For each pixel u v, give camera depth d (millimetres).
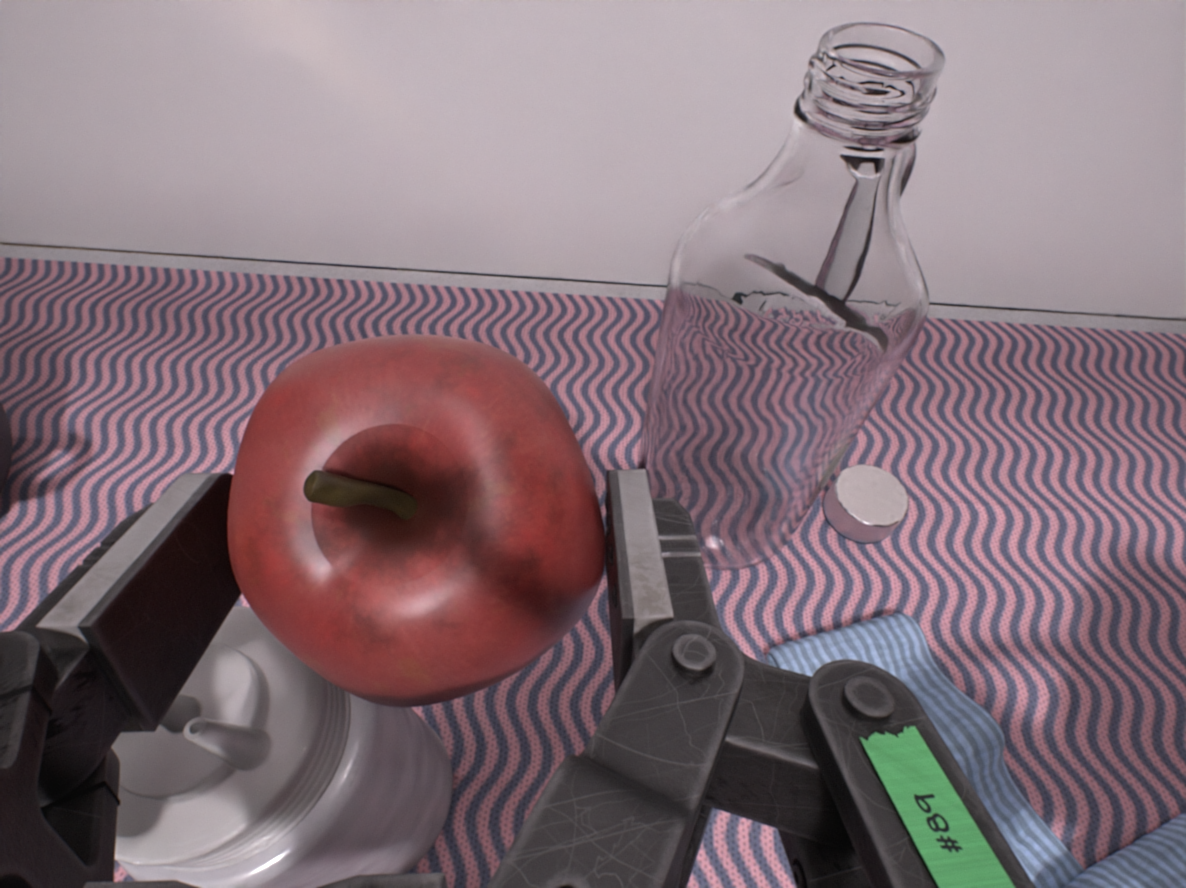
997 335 437
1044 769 276
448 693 99
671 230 420
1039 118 345
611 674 295
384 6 322
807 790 68
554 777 54
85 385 389
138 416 376
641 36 325
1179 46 312
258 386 392
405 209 421
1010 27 310
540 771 270
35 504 340
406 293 446
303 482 91
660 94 348
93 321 422
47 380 391
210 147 393
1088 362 423
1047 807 267
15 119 386
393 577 90
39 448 361
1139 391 409
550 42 330
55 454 359
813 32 318
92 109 378
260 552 90
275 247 455
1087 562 335
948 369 416
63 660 76
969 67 326
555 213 415
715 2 310
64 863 63
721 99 348
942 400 400
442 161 390
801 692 74
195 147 394
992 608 319
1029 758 278
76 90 369
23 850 57
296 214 430
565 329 429
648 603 80
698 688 68
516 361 108
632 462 366
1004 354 426
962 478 365
